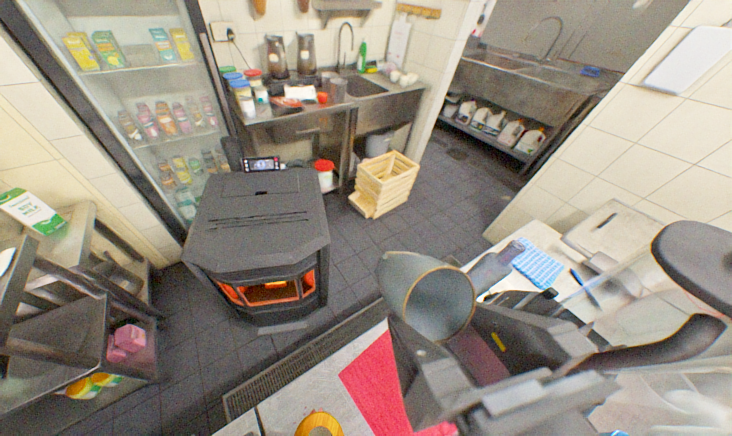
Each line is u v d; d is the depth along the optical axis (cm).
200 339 132.8
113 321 119.0
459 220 204.7
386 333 58.1
